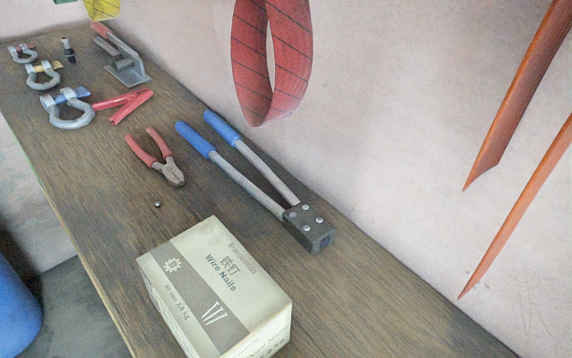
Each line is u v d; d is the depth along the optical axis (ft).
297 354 1.478
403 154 1.509
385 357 1.476
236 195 2.072
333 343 1.510
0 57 3.149
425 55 1.263
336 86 1.635
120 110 2.551
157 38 2.898
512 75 1.087
